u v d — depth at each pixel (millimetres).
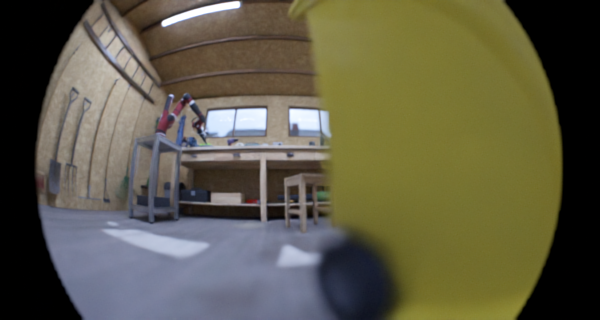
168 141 1329
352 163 295
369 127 261
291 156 1973
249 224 1599
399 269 181
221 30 1569
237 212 2312
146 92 1666
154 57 1486
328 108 368
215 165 2052
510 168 63
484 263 72
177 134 2339
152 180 1084
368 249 220
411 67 177
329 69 366
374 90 248
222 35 1644
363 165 271
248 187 2406
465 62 98
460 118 123
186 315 193
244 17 1472
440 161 152
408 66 182
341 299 234
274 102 2725
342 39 316
